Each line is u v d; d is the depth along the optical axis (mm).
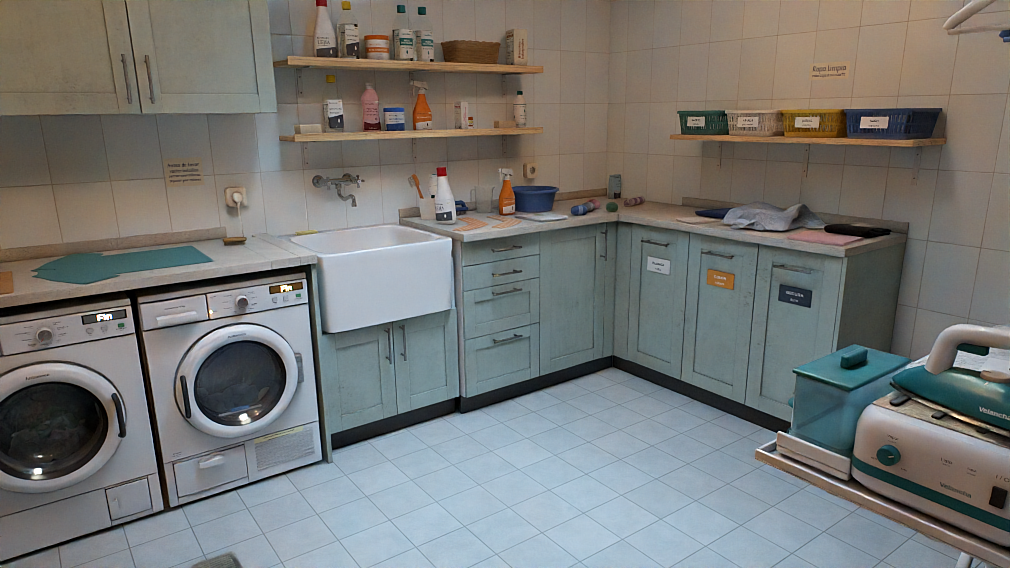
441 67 3268
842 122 2856
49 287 2171
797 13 3168
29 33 2225
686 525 2425
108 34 2347
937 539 950
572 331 3629
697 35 3630
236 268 2470
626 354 3758
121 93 2405
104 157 2695
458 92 3589
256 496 2642
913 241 2918
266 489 2690
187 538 2384
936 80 2747
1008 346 960
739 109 3497
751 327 3074
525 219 3440
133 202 2787
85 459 2304
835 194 3161
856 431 1071
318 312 2713
